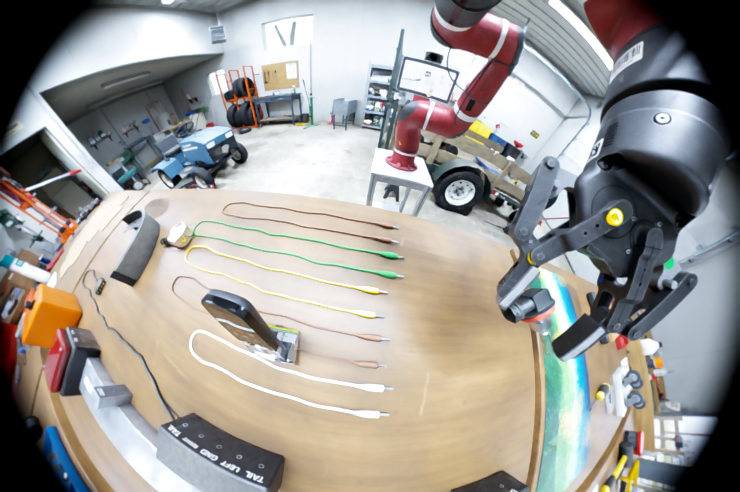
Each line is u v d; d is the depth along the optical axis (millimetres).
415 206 866
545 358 174
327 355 162
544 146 2382
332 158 2069
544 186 52
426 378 160
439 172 1385
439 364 171
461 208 1661
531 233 63
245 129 2811
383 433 117
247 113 2546
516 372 163
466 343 189
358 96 2771
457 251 280
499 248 313
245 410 102
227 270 191
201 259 189
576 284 322
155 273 148
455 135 486
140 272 131
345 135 2786
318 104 2974
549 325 61
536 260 62
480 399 142
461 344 188
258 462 59
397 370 163
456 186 1499
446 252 274
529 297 73
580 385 127
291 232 246
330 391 139
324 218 272
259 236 233
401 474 83
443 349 182
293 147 2223
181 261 176
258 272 201
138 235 127
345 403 134
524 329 208
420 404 140
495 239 1671
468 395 147
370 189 788
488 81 197
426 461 94
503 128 2579
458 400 143
